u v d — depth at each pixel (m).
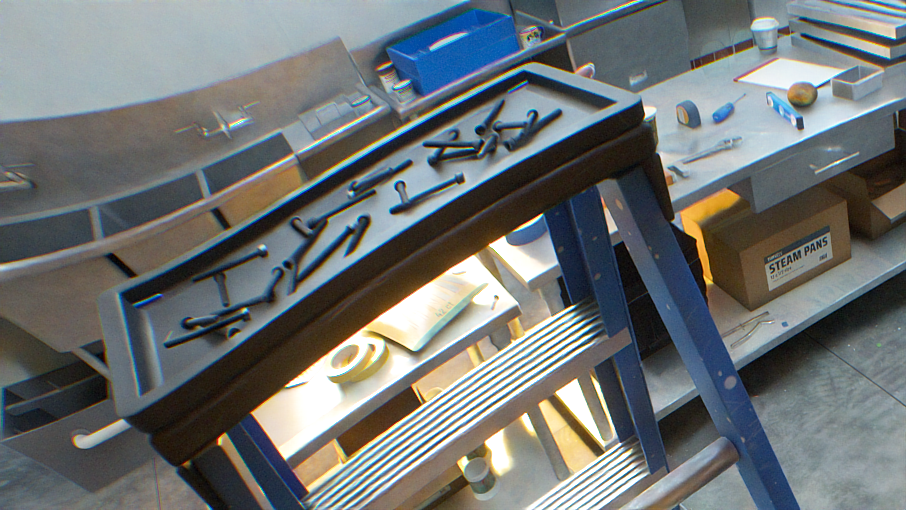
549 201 0.464
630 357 0.832
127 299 0.436
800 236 2.512
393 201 0.466
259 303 0.414
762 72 2.360
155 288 0.443
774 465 0.691
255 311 0.414
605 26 3.291
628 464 1.072
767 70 2.367
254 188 2.732
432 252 0.427
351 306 0.408
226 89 2.873
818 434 2.616
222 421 0.381
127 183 2.851
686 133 2.143
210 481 0.404
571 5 3.103
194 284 0.455
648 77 3.658
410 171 0.492
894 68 2.243
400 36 3.199
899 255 2.704
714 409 0.663
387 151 0.509
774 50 2.479
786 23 4.652
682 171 1.953
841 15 2.221
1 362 2.978
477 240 0.445
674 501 0.659
